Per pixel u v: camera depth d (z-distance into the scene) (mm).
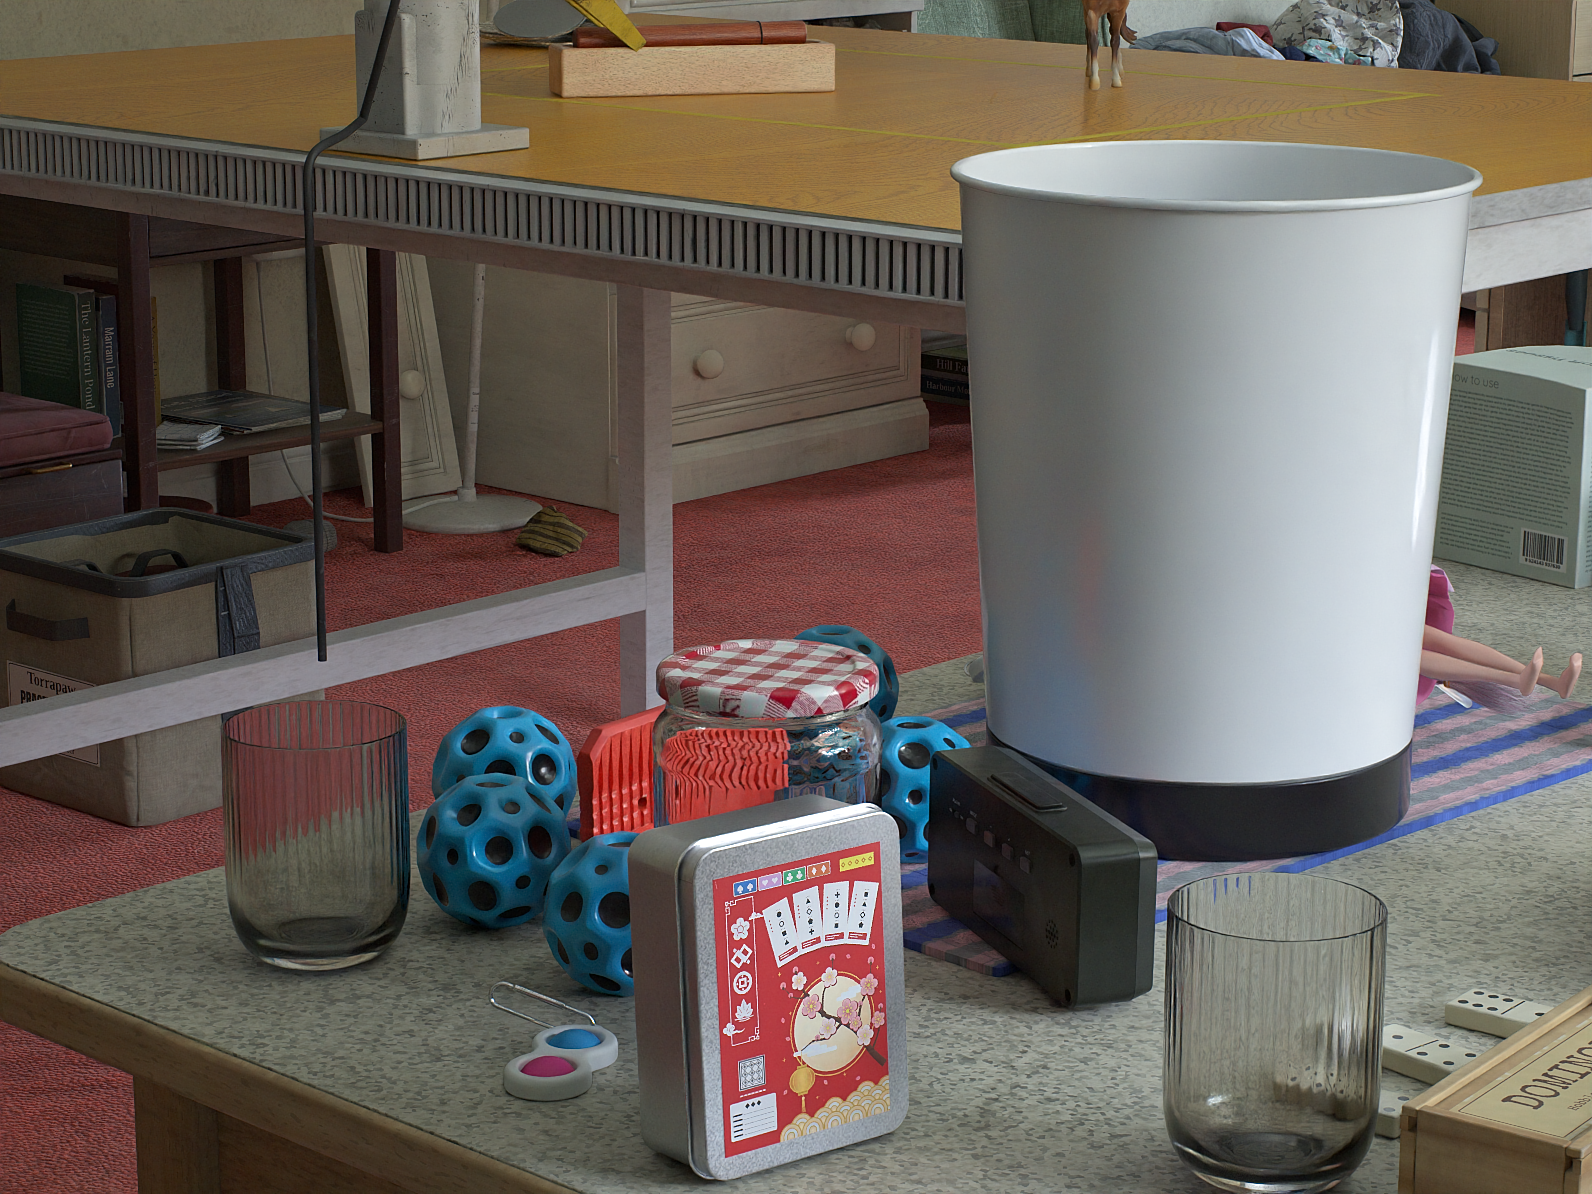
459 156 2814
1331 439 1532
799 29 3339
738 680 1326
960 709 1830
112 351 5300
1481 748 1761
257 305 5808
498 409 5954
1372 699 1587
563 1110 1303
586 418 5808
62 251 5174
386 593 5250
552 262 2689
